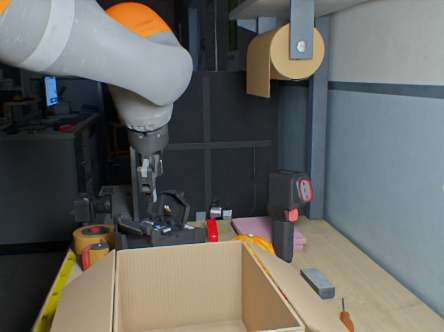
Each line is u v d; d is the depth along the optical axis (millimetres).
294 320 572
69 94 5368
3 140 3325
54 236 3530
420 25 908
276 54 1007
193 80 1779
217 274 833
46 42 579
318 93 1365
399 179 1013
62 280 1050
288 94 1798
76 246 1175
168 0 9951
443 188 858
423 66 905
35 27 557
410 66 950
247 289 805
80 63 629
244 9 1108
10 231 3474
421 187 931
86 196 1539
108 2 9792
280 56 1009
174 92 742
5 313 2671
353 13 1200
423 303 922
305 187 1058
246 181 1897
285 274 743
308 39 981
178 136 1818
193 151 1839
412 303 922
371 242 1160
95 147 4863
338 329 611
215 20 3574
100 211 1548
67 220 3517
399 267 1031
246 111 1834
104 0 9772
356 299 942
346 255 1168
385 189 1077
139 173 857
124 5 735
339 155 1333
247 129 1851
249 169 1888
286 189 1051
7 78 5014
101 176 5077
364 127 1168
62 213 3500
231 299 849
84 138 4359
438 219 880
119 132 10439
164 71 698
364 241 1199
